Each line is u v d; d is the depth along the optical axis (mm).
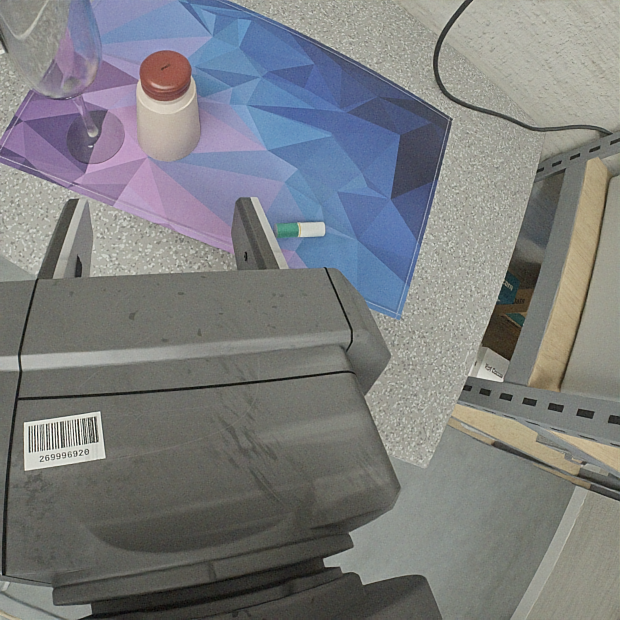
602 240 461
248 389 77
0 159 284
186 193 344
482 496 1552
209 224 350
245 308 89
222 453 66
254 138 367
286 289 96
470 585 1525
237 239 148
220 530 53
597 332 409
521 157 496
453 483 1498
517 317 847
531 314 464
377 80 419
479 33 448
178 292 87
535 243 851
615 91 407
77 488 54
